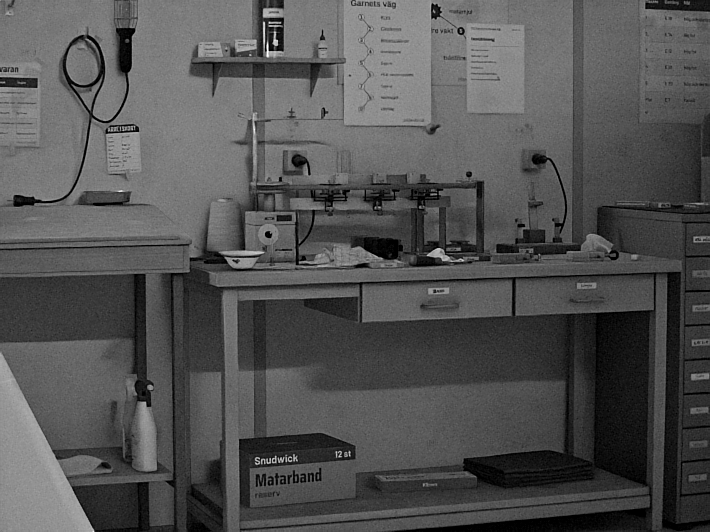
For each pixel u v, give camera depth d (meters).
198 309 5.386
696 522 5.535
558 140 5.769
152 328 5.340
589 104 5.799
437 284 4.980
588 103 5.797
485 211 5.696
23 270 4.632
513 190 5.725
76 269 4.682
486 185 5.691
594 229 5.840
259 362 5.466
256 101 5.398
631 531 5.422
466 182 5.335
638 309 5.213
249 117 5.396
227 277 4.727
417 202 5.291
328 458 5.117
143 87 5.273
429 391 5.676
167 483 5.393
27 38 5.139
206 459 5.431
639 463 5.596
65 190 5.215
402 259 5.182
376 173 5.350
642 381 5.566
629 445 5.657
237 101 5.379
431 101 5.602
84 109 5.216
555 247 5.462
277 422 5.503
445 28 5.592
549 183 5.769
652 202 5.583
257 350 5.461
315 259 5.139
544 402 5.824
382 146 5.555
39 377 5.230
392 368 5.625
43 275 4.652
